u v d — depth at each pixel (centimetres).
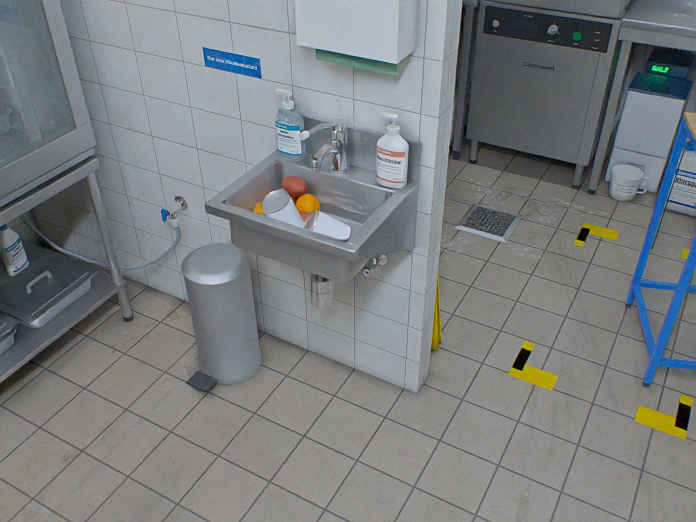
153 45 212.7
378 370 243.5
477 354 254.8
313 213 182.9
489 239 313.8
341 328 241.2
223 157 224.1
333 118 193.2
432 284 216.7
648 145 332.4
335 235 180.3
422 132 181.1
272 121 205.1
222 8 191.8
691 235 314.5
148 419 231.9
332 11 161.9
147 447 222.6
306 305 244.0
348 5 158.9
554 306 276.0
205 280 216.8
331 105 191.1
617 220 325.0
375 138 188.2
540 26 311.2
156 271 280.3
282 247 180.0
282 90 190.6
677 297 215.7
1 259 273.8
